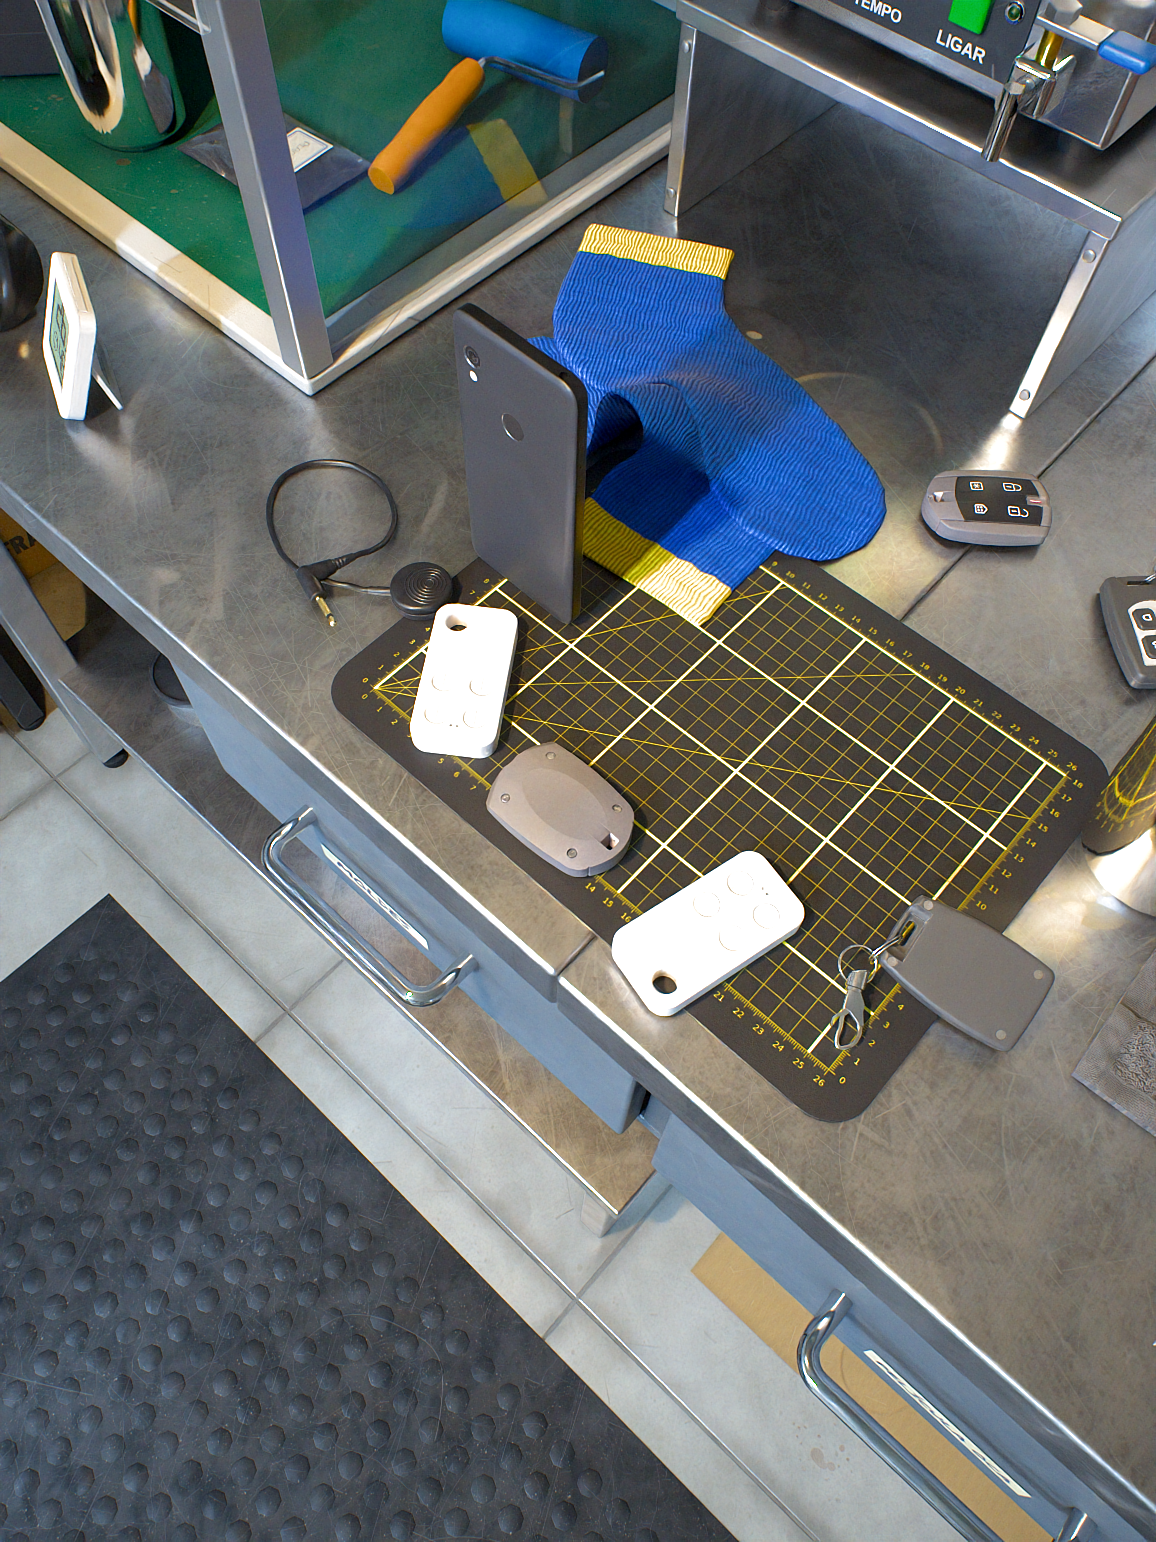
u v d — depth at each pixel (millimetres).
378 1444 1114
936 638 557
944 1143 440
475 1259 1201
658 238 694
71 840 1424
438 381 634
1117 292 610
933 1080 452
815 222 710
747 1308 1184
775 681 539
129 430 611
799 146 748
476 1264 1199
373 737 519
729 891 474
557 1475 1106
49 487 590
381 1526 1083
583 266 679
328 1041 1310
